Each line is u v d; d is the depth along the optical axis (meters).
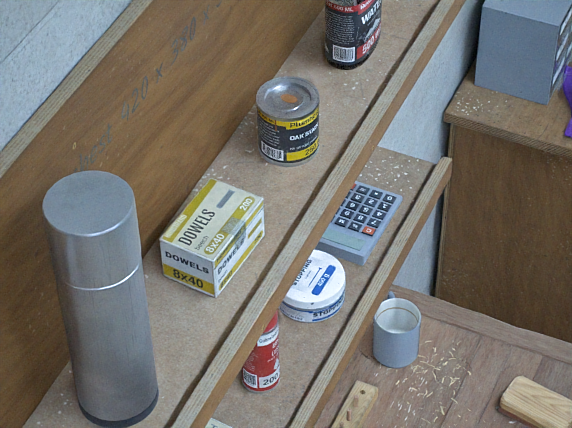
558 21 2.725
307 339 1.984
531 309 3.139
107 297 1.323
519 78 2.841
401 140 2.641
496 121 2.826
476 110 2.850
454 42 2.796
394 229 2.129
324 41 1.901
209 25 1.612
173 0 1.505
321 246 2.092
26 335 1.419
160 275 1.612
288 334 1.991
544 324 3.153
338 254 2.087
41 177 1.351
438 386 2.450
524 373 2.467
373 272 2.070
